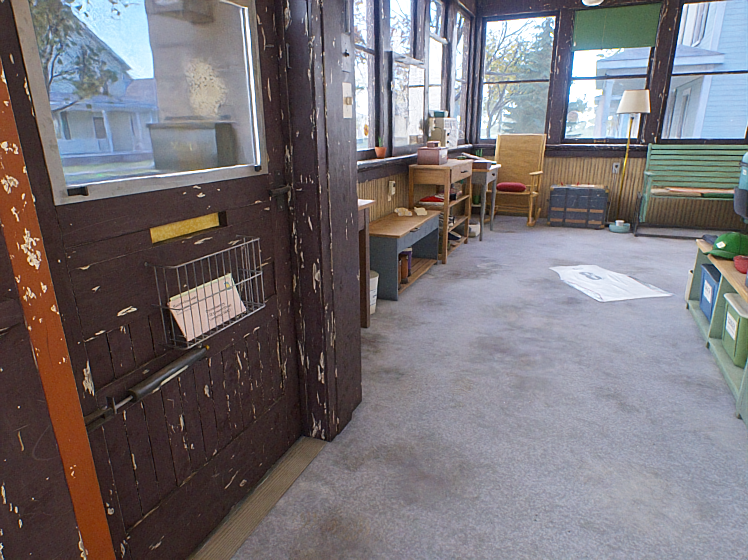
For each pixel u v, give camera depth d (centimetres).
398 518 148.0
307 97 145.9
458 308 317.7
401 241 326.0
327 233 162.1
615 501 153.8
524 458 174.0
